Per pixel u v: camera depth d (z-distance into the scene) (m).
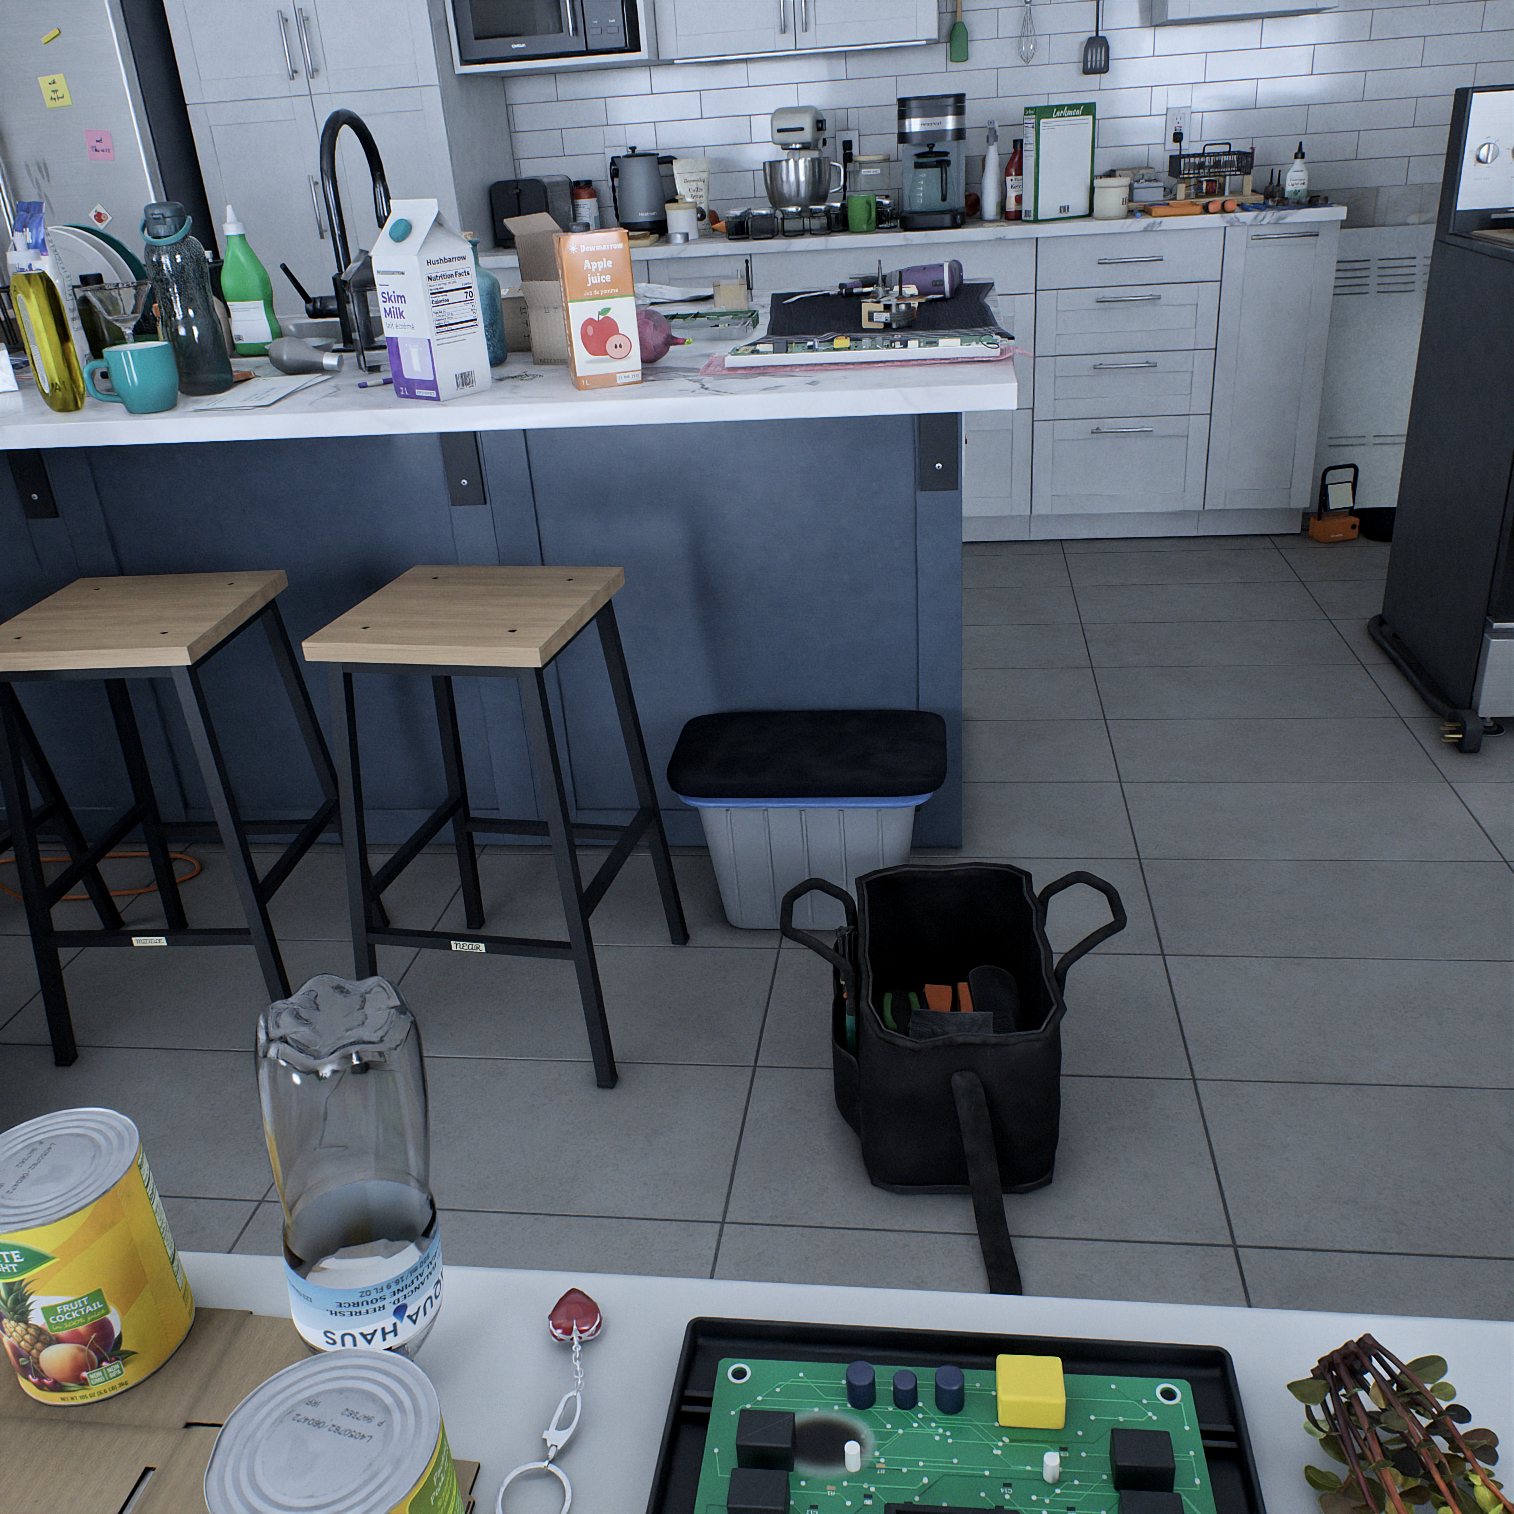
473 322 1.795
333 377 2.035
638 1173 1.765
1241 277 3.711
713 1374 0.583
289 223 3.985
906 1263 1.598
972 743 2.884
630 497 2.278
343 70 3.776
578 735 2.487
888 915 2.017
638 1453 0.555
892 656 2.342
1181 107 4.069
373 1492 0.431
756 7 3.824
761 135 4.258
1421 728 2.809
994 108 4.141
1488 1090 1.803
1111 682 3.133
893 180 4.265
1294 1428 0.546
